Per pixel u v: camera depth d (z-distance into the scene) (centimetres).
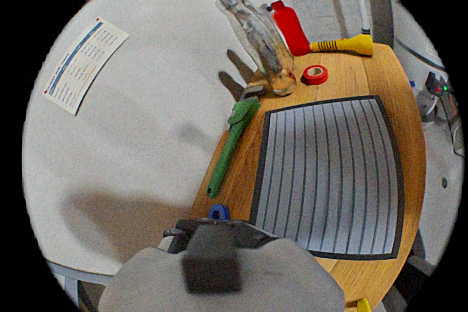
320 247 11.9
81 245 10.0
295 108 21.5
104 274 13.0
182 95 27.6
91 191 14.7
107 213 17.8
